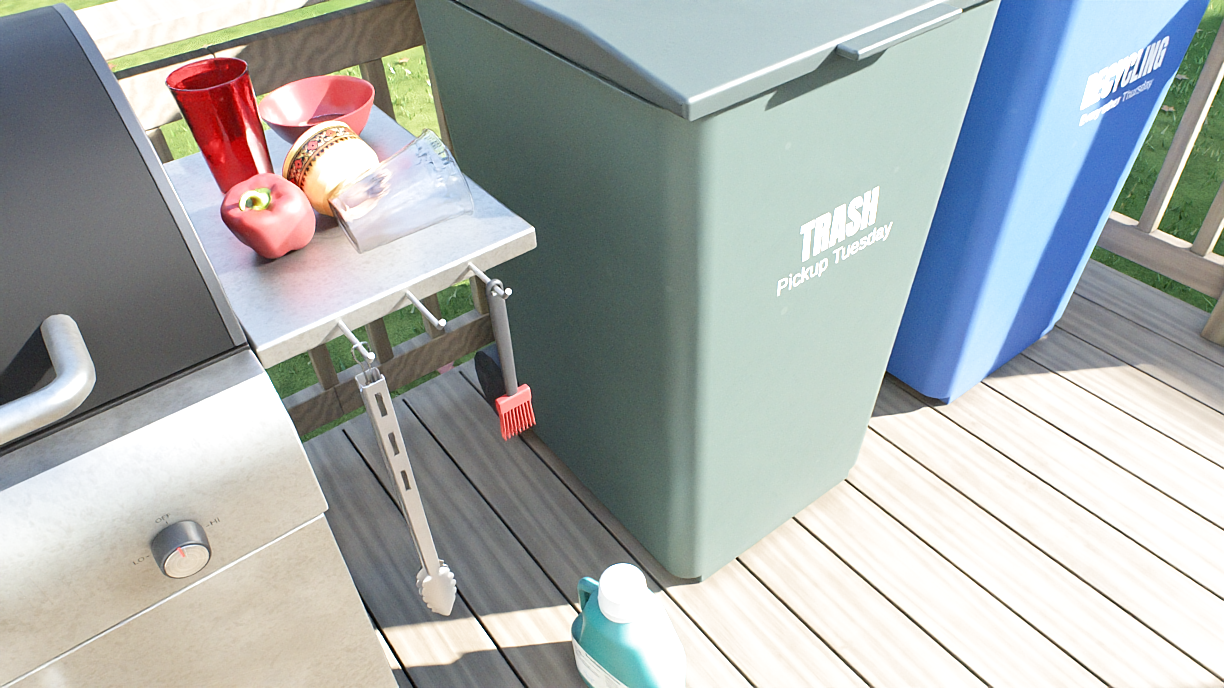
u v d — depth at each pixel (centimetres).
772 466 147.6
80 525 65.8
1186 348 198.7
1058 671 141.6
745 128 93.9
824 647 147.0
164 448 68.9
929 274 168.5
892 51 102.8
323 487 180.0
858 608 152.2
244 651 89.4
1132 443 177.5
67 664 76.7
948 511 167.0
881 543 162.2
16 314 64.3
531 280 143.0
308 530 86.2
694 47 90.4
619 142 99.3
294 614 91.2
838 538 163.6
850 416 156.8
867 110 106.4
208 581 81.7
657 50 89.7
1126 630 146.4
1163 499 166.5
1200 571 154.2
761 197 102.7
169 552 68.8
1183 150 188.9
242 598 85.5
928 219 132.8
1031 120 137.9
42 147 65.6
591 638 130.0
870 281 132.2
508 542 166.8
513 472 180.3
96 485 66.6
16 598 65.5
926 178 125.2
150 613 79.4
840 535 164.1
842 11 97.1
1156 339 201.0
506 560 163.7
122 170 67.3
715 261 104.1
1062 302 197.0
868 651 146.0
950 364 177.9
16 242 63.9
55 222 65.1
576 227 119.3
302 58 139.6
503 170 130.9
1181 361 195.0
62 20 72.6
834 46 92.5
